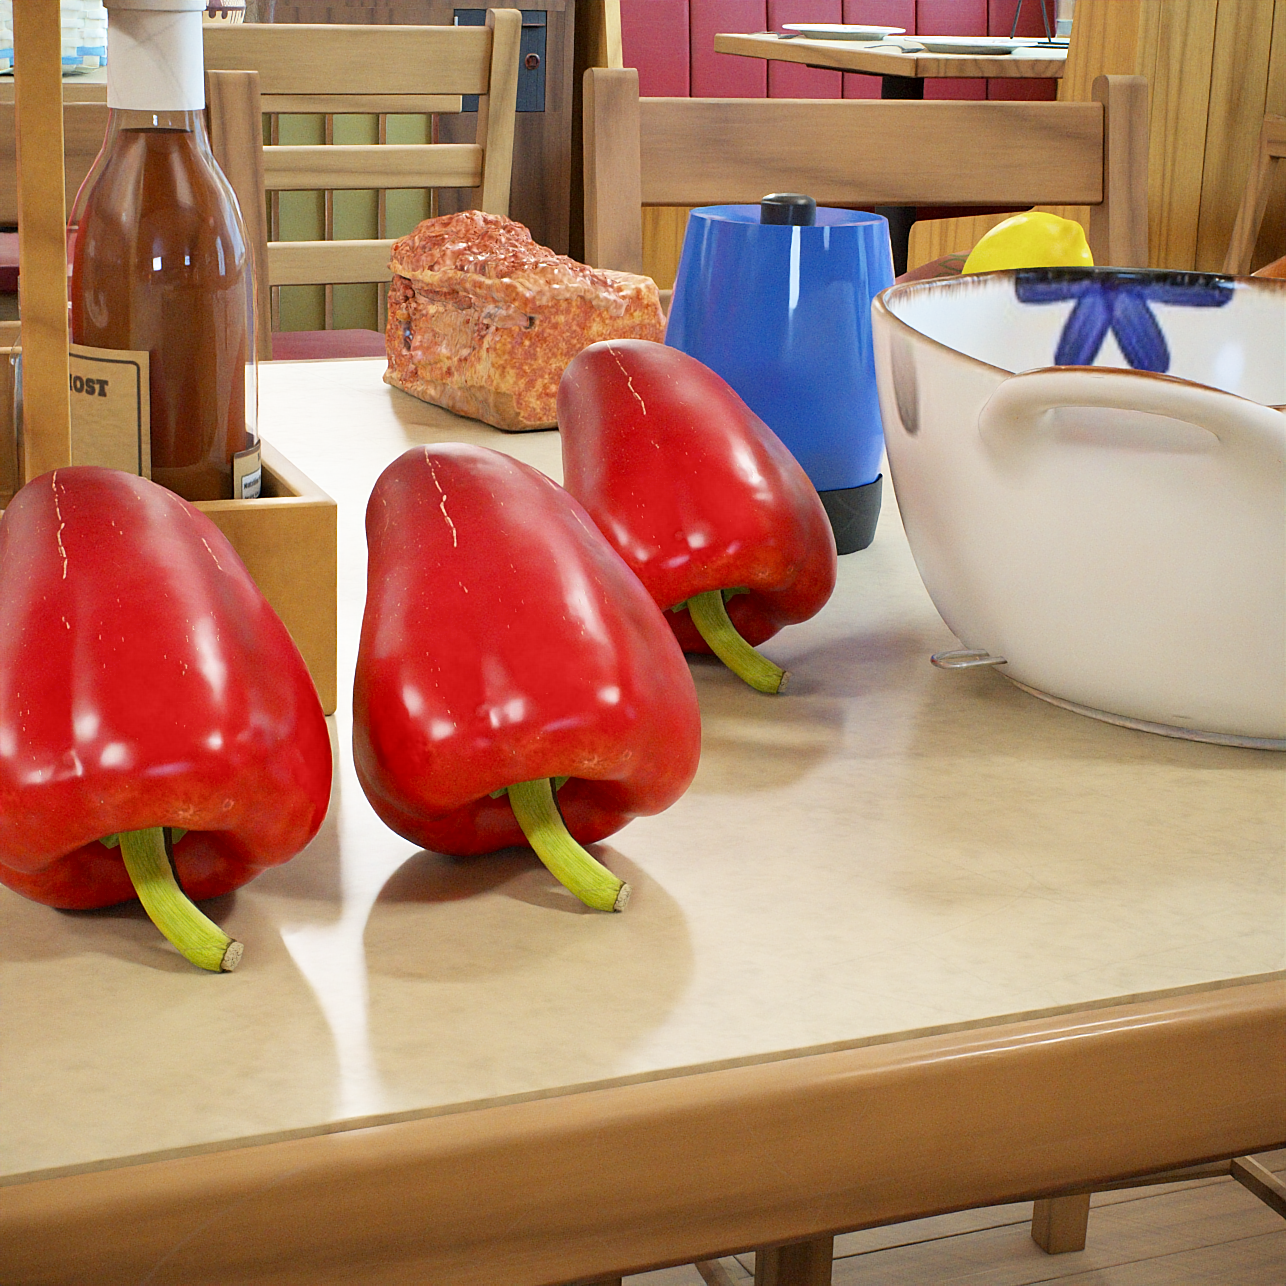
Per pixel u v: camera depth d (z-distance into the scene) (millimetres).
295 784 499
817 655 728
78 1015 477
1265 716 638
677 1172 455
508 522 552
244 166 1540
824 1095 464
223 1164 423
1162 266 3773
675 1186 455
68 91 2975
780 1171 463
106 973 496
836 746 648
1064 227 1209
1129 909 545
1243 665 628
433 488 566
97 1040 466
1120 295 802
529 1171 442
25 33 592
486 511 556
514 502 559
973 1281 1935
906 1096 471
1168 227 3761
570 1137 444
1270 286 804
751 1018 485
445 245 1071
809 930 528
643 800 538
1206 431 606
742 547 672
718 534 672
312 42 2657
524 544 546
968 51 4397
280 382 1125
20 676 496
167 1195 418
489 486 563
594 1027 479
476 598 537
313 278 2756
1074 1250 1983
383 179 2747
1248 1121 506
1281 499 605
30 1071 453
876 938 525
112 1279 415
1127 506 621
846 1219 472
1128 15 3679
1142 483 617
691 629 713
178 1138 430
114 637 497
